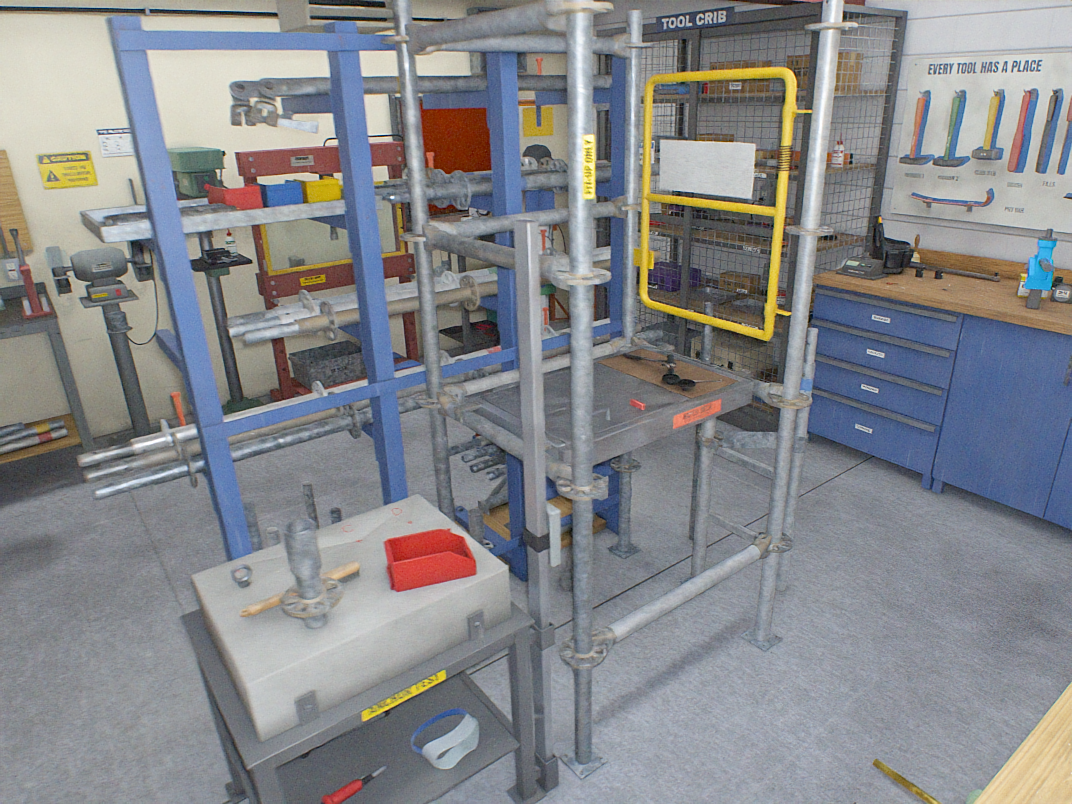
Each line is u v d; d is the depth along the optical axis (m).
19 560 3.037
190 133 4.028
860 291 3.336
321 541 1.779
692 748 2.073
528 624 1.702
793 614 2.598
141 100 1.596
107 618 2.674
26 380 3.899
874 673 2.318
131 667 2.432
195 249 4.226
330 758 1.821
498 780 1.992
